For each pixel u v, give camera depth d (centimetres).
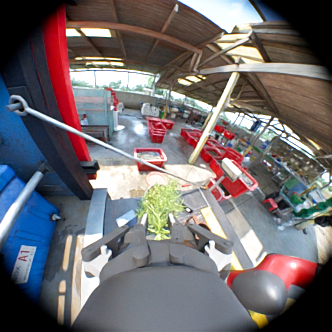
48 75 14.0
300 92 64.6
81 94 146.2
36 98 12.8
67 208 40.1
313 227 135.7
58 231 30.4
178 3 48.9
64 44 13.6
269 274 9.5
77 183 36.5
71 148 31.8
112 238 7.1
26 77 8.7
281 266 10.2
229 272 16.8
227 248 5.3
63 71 17.7
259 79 107.6
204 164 252.0
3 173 12.3
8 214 10.5
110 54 219.1
